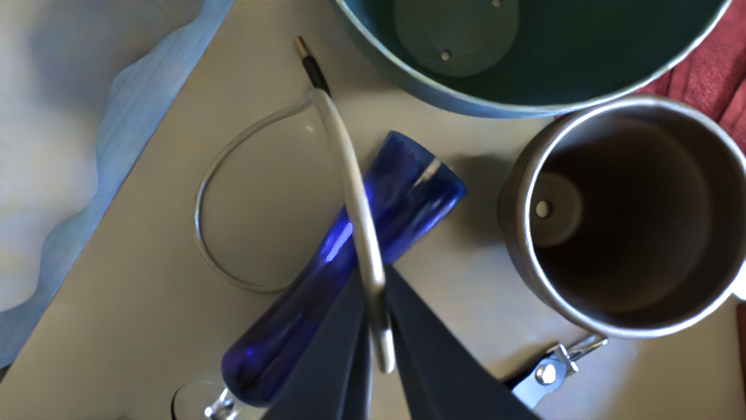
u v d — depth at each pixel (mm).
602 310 200
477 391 57
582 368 285
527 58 252
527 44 258
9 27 179
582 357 285
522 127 276
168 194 264
